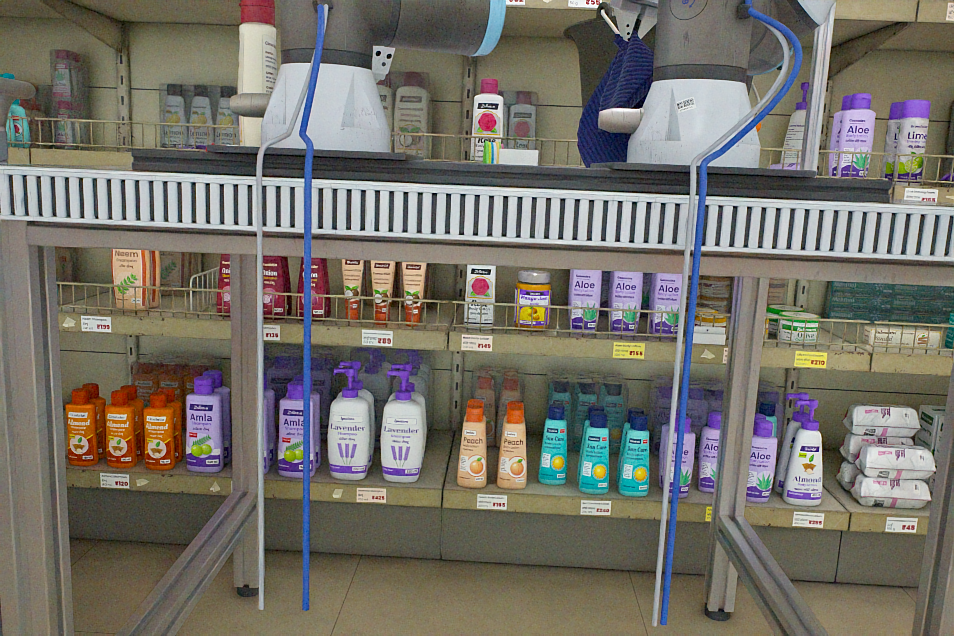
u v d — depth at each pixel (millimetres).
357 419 1773
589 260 760
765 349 1684
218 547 1379
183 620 1229
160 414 1787
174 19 1966
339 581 1723
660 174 746
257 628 1537
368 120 789
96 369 2203
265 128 784
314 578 1731
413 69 2031
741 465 1573
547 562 1821
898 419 1820
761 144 2029
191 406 1785
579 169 747
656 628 1595
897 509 1772
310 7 758
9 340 798
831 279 758
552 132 2044
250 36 985
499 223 716
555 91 2027
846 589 1781
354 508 1817
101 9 1872
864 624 1642
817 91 1239
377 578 1742
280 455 1798
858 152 1623
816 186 749
